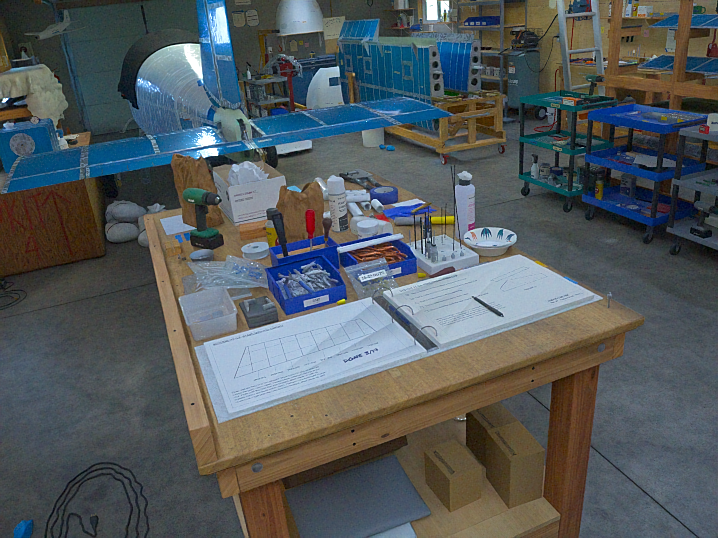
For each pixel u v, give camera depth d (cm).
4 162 476.2
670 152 427.3
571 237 427.2
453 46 679.6
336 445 125.6
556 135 514.6
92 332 355.3
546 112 801.9
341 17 863.3
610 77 459.8
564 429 164.0
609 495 207.1
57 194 440.1
